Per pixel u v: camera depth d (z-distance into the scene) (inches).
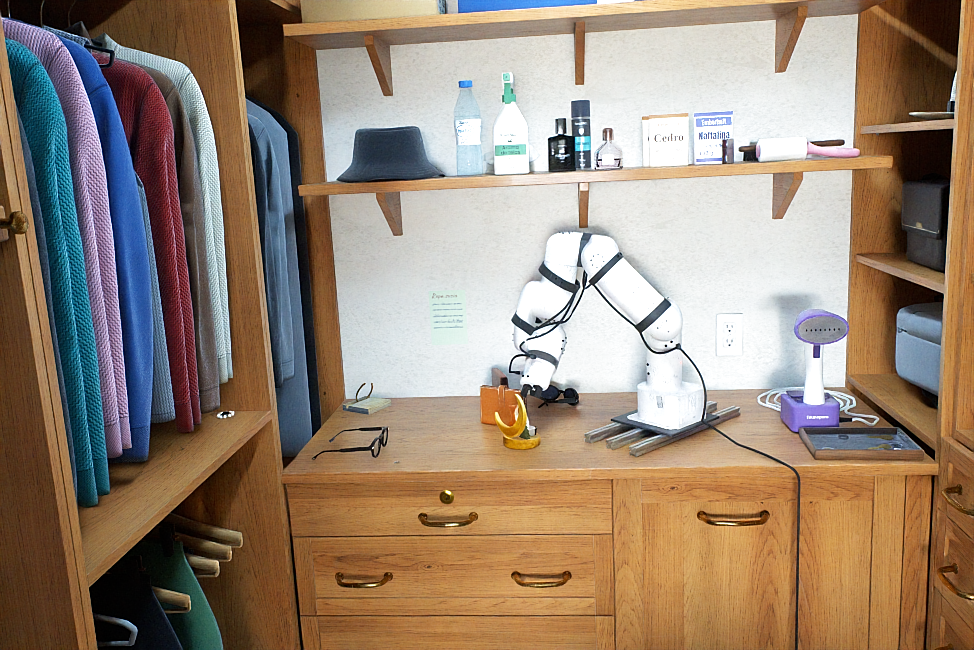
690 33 83.87
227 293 67.43
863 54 82.13
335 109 88.31
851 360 87.96
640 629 73.23
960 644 65.50
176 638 59.52
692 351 90.04
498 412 81.70
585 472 70.15
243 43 87.00
